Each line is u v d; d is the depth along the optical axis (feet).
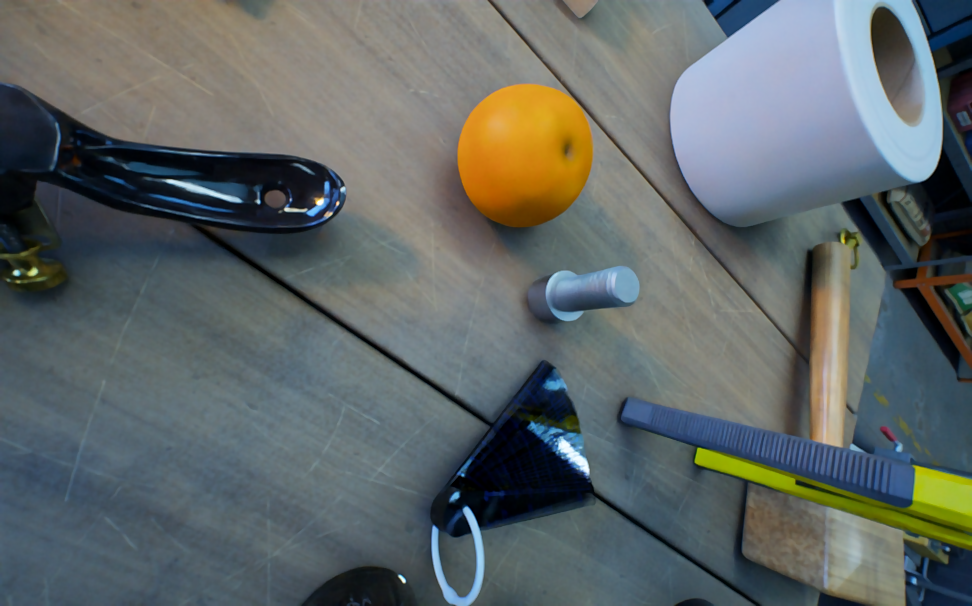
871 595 0.815
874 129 0.675
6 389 0.420
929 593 3.613
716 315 0.980
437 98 0.684
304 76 0.588
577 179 0.566
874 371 7.008
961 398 8.814
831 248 1.150
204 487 0.489
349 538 0.558
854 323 1.307
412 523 0.599
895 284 7.670
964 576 3.515
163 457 0.474
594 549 0.747
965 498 0.415
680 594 0.838
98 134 0.390
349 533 0.558
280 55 0.575
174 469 0.477
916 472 0.450
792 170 0.794
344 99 0.611
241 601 0.495
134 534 0.456
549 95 0.529
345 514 0.558
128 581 0.450
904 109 0.822
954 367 8.794
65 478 0.434
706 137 0.882
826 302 1.098
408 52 0.668
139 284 0.478
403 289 0.626
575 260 0.791
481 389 0.672
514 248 0.728
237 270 0.526
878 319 7.274
